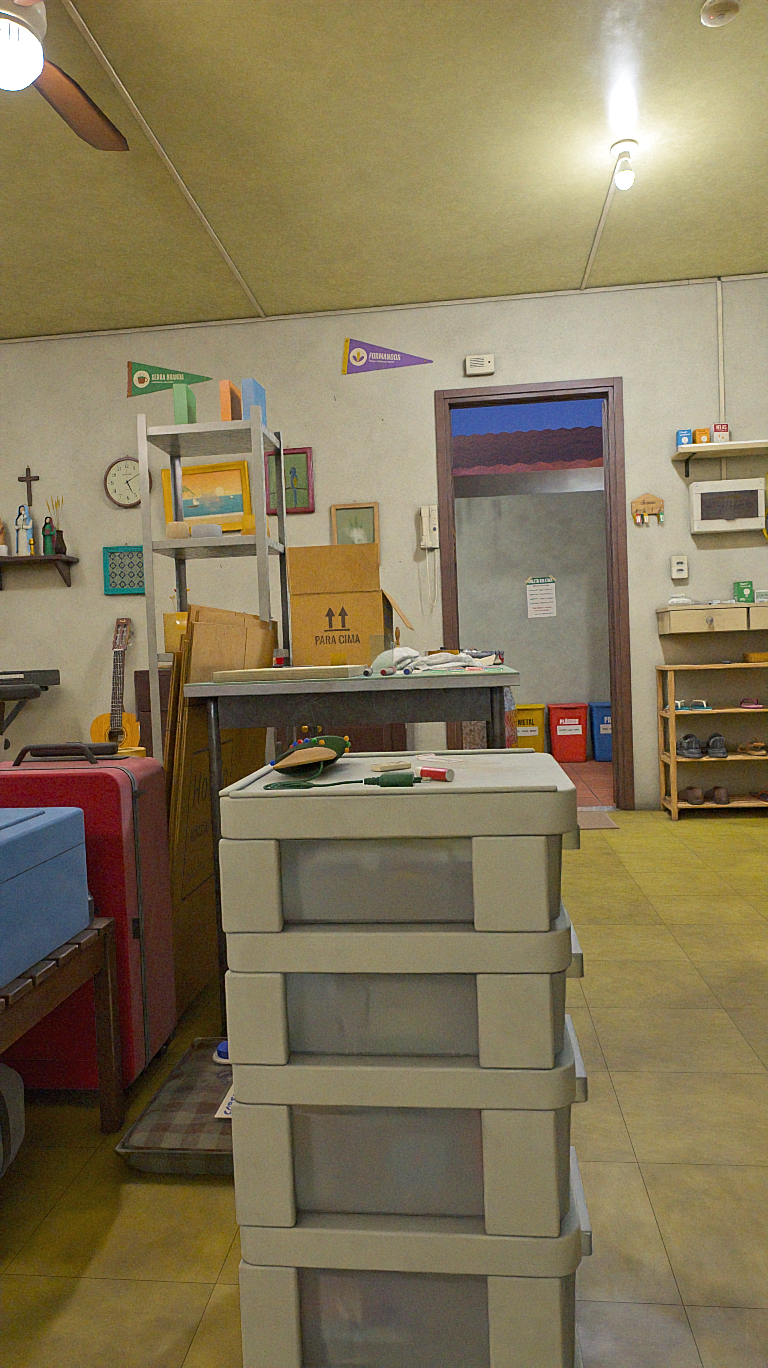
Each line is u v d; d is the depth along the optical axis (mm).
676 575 4194
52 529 4499
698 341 4170
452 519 4342
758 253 3907
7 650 4641
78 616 4587
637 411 4216
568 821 881
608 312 4212
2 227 3413
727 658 4217
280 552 2939
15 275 3831
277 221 3451
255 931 915
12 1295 1128
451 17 2382
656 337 4191
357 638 2569
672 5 2370
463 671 1827
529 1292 897
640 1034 1813
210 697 1835
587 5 2358
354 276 3978
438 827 887
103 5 2289
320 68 2567
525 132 2924
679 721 4256
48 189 3156
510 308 4264
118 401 4512
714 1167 1343
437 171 3139
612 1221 1226
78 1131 1521
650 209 3474
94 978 1503
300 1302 937
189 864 1956
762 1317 1042
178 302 4186
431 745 4401
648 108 2820
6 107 2687
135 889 1627
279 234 3557
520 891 880
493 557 6513
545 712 6518
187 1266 1169
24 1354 1030
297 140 2918
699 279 4148
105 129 2315
